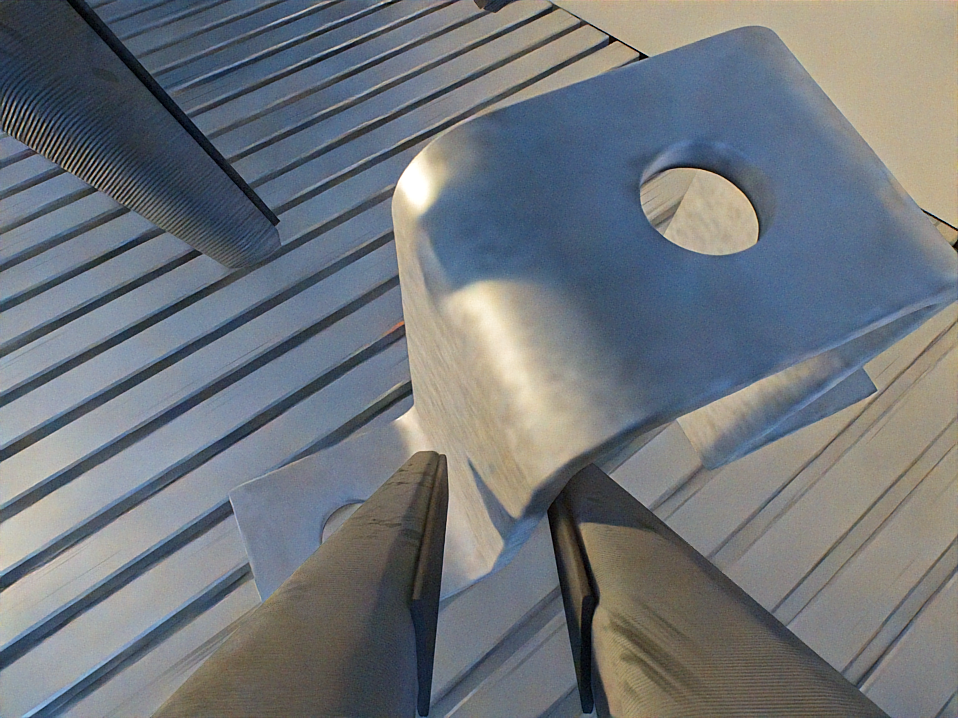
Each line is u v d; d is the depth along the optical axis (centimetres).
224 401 39.7
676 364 6.8
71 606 33.4
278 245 8.1
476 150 7.7
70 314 44.0
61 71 6.5
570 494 9.0
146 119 7.0
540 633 32.0
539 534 34.8
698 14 53.3
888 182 7.8
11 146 53.5
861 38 44.9
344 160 51.9
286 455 37.6
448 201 7.7
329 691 5.2
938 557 33.8
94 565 34.2
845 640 31.6
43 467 37.4
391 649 5.9
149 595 33.3
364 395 39.7
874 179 7.7
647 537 7.5
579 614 6.7
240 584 34.8
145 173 7.1
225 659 5.7
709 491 36.0
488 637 32.0
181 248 46.8
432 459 10.4
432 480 9.7
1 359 41.7
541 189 7.5
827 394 16.4
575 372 6.8
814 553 34.0
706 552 34.1
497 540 11.2
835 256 7.3
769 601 32.7
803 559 33.8
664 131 7.9
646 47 58.8
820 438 37.6
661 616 6.0
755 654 5.4
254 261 8.2
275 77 58.9
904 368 40.3
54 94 6.5
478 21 62.9
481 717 30.0
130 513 35.8
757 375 6.8
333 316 43.8
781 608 33.7
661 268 7.2
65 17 6.6
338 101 56.2
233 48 61.0
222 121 54.9
